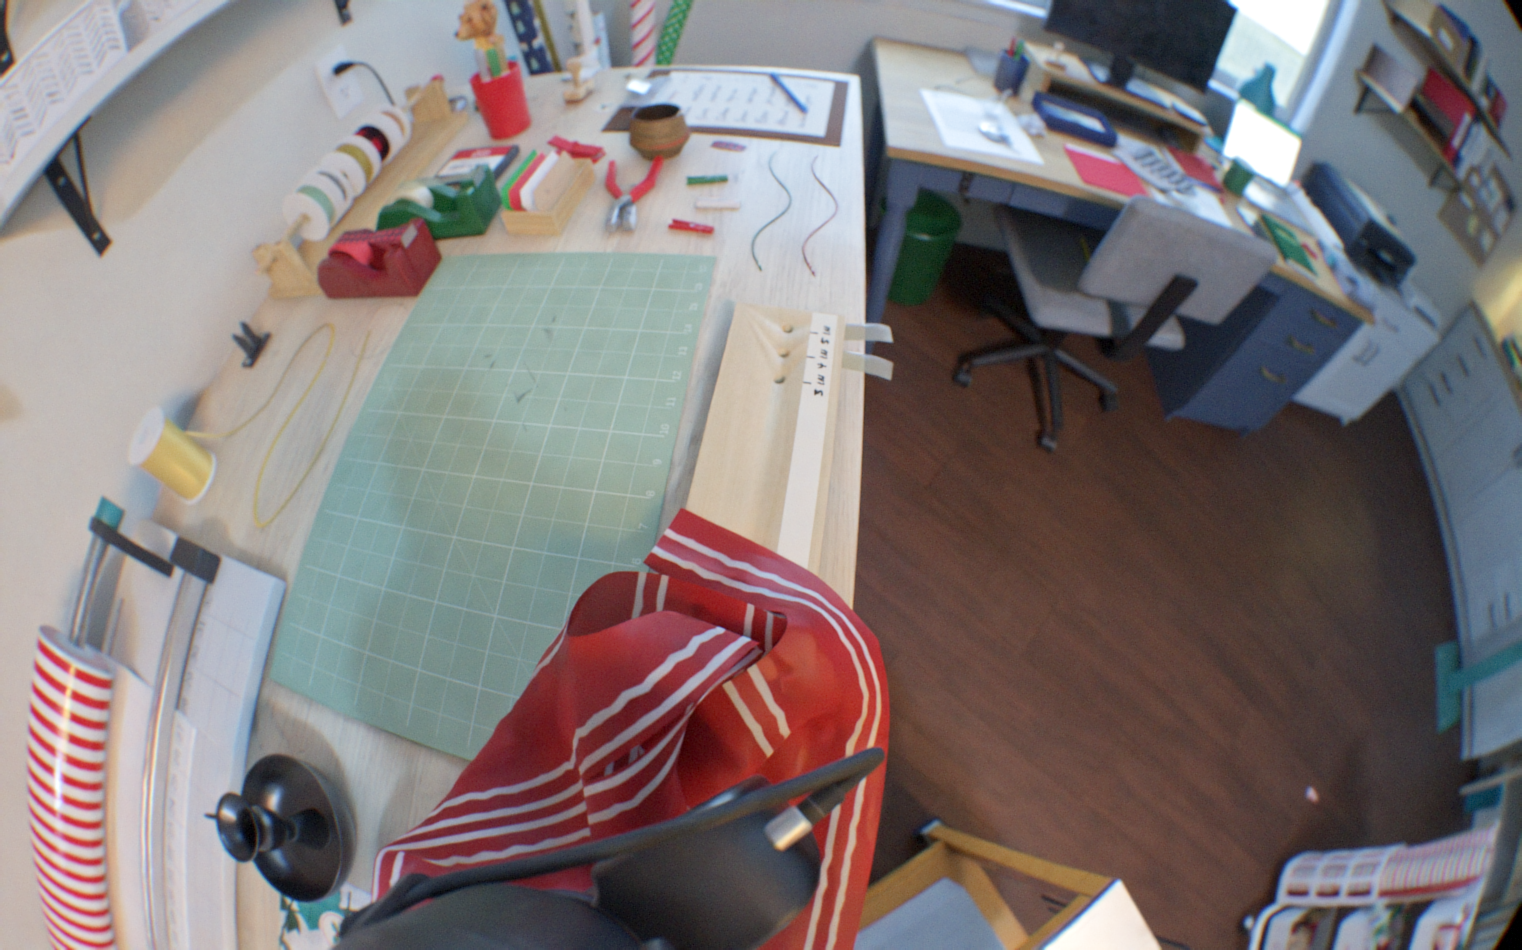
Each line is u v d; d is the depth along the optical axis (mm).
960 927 653
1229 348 1153
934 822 947
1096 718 1087
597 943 100
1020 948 374
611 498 389
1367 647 1038
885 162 1640
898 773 1065
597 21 981
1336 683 1008
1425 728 789
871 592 1264
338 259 463
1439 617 998
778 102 669
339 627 338
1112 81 982
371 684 320
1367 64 545
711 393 434
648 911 138
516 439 413
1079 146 959
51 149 103
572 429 417
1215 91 996
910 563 1295
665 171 587
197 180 376
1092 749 1051
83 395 278
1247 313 1062
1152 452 1433
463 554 368
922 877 780
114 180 248
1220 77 994
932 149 897
